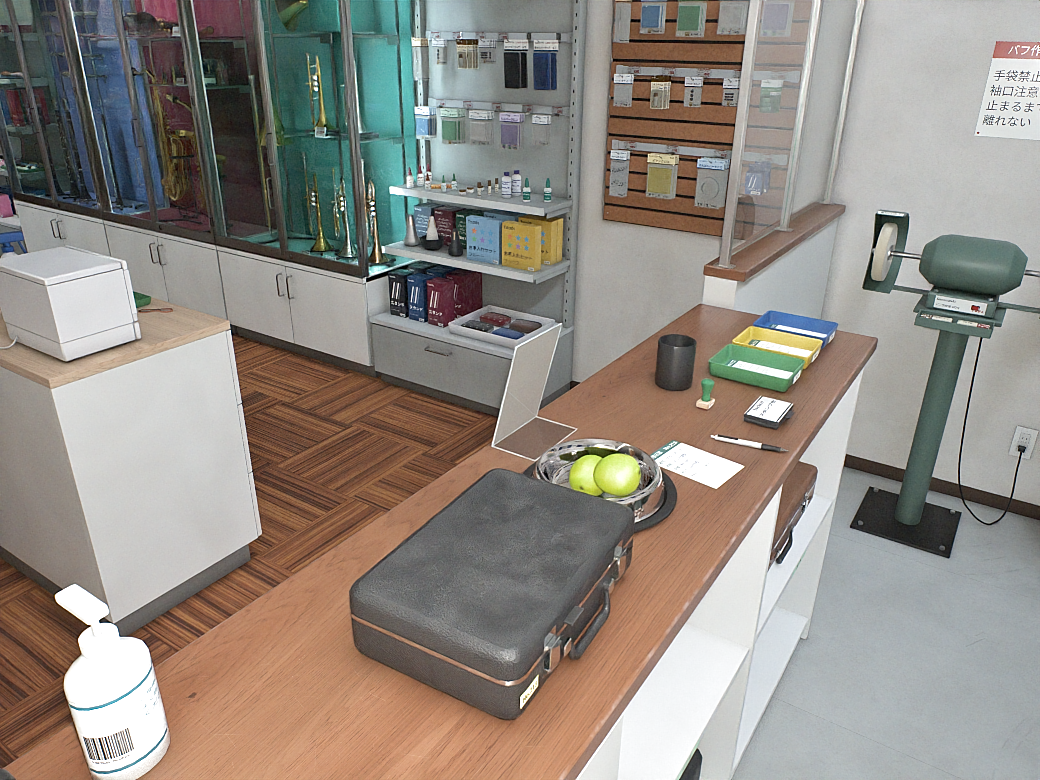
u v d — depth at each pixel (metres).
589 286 3.734
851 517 2.973
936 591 2.577
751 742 2.016
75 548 2.255
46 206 5.378
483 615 0.858
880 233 2.602
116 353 2.128
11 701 2.110
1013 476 2.966
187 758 0.801
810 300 2.932
